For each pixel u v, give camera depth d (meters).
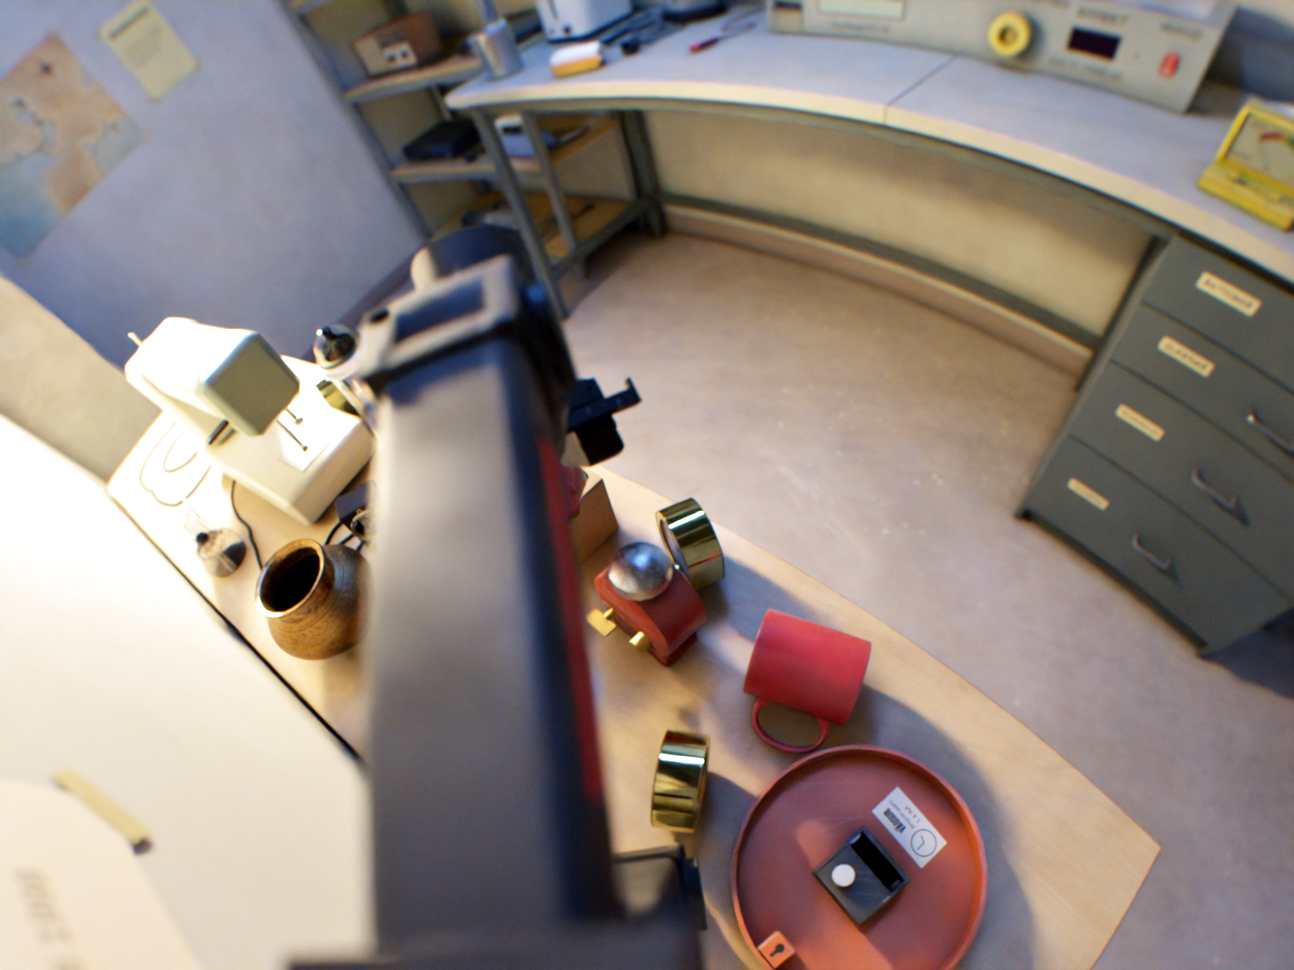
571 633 0.135
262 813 0.360
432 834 0.118
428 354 0.159
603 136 1.370
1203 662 0.883
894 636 0.490
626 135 1.311
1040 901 0.404
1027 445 1.121
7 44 0.561
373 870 0.122
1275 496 0.485
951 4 0.372
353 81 1.248
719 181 1.324
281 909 0.278
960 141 0.459
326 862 0.370
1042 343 1.071
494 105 0.925
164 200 1.237
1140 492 0.745
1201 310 0.393
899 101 0.475
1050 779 0.416
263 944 0.241
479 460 0.140
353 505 0.611
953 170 0.813
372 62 1.121
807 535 1.314
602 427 0.345
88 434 1.170
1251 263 0.289
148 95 0.919
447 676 0.126
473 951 0.105
